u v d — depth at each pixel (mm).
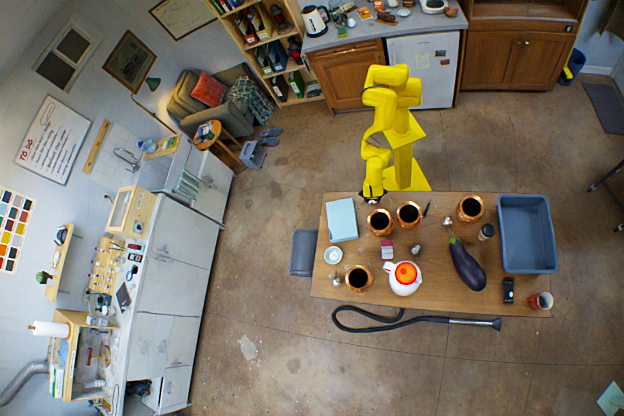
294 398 1899
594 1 738
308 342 1996
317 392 1836
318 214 2286
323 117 2572
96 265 1961
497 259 964
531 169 1489
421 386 1513
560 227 1292
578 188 1255
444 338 1541
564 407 961
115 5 1817
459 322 1495
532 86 1487
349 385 1747
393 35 1430
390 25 1422
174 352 2114
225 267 2590
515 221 954
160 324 1987
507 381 1235
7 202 1349
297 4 1779
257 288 2354
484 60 1499
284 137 2733
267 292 2296
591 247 1130
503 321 1369
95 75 1835
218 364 2306
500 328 1367
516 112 1627
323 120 2561
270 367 2073
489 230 934
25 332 1454
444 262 1086
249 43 2071
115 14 1847
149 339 1882
